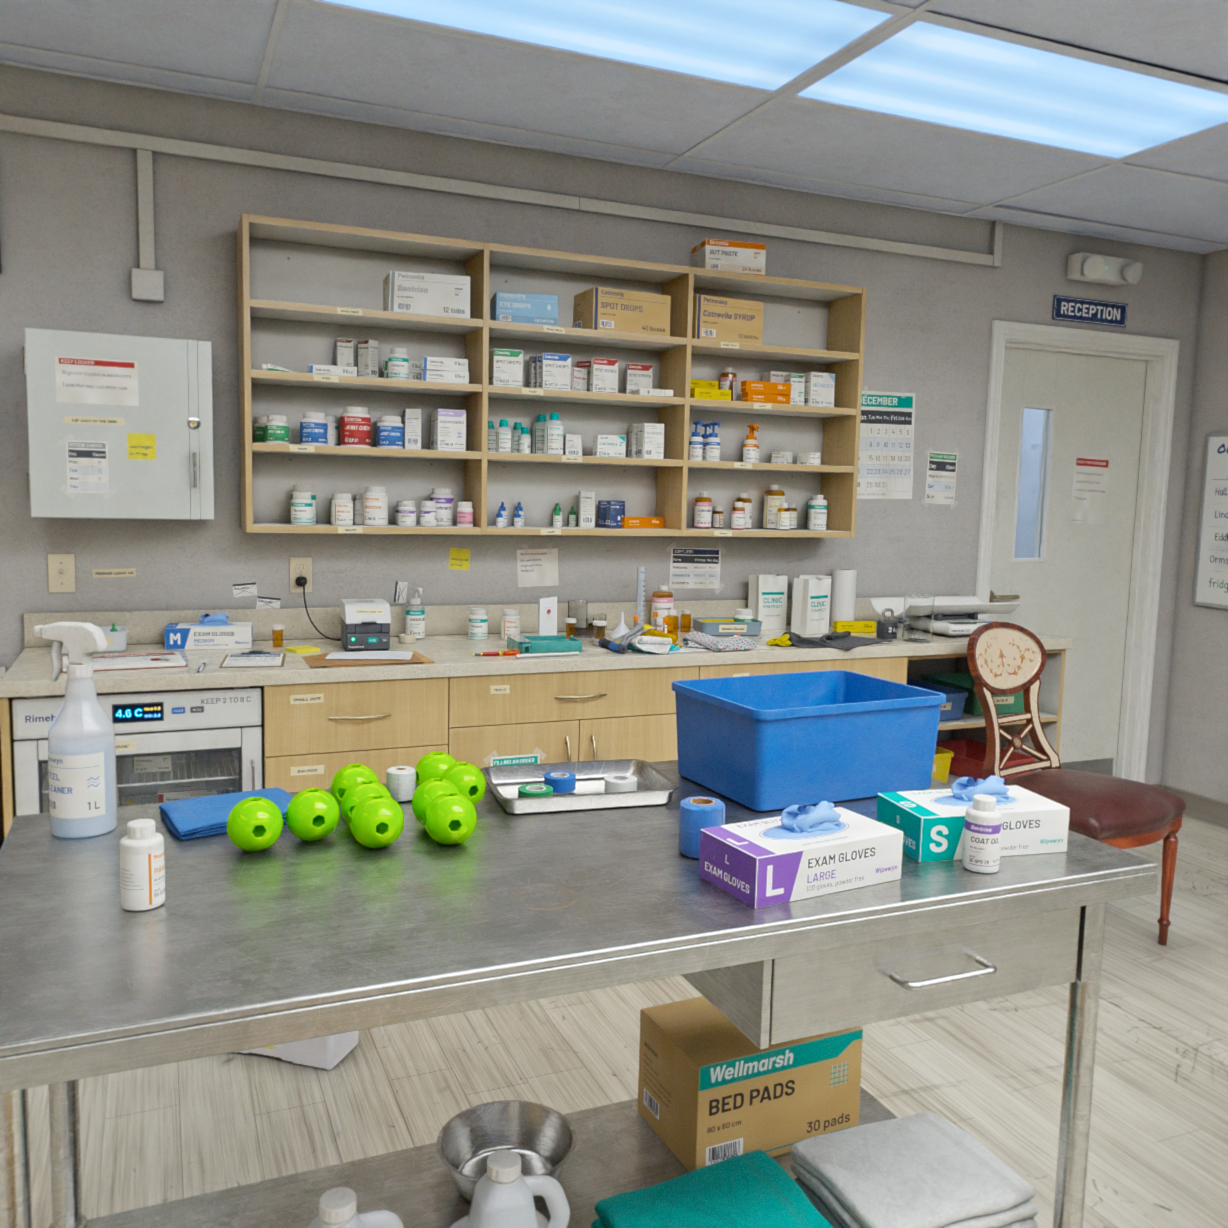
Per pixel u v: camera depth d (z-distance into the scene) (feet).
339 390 11.206
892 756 5.971
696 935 4.047
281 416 10.458
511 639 10.899
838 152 11.682
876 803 5.861
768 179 12.746
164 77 10.030
